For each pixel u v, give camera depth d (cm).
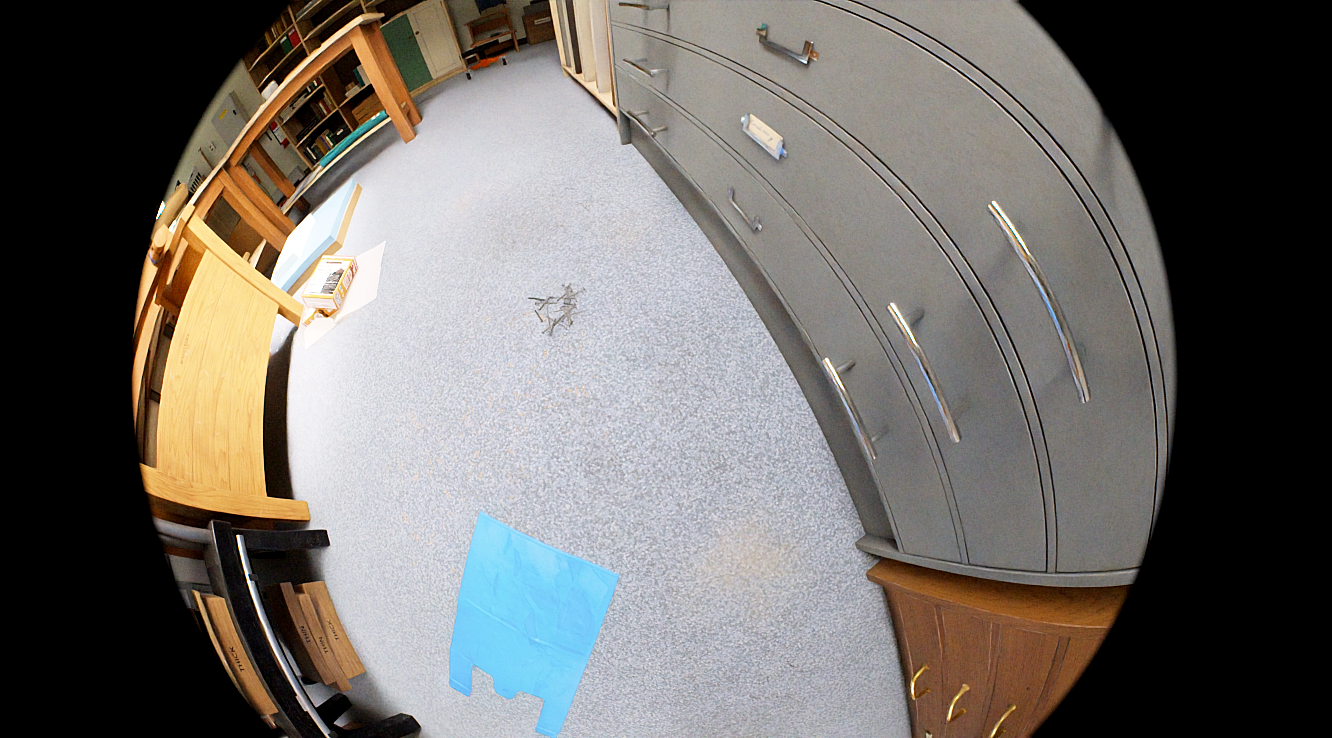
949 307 19.2
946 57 6.2
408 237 74.0
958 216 14.5
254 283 37.7
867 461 39.1
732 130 35.9
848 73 15.2
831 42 13.8
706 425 55.7
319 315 62.9
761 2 15.2
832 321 37.3
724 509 51.0
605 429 55.7
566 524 50.5
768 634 42.8
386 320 64.5
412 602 43.1
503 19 123.0
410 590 44.0
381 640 37.7
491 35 123.4
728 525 50.1
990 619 13.7
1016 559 12.5
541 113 94.2
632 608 45.6
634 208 72.1
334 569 42.6
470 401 57.5
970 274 15.7
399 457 53.6
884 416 33.1
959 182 12.7
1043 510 10.2
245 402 32.8
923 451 27.3
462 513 50.5
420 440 54.8
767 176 35.4
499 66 134.7
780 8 14.4
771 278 47.2
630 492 52.3
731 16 19.9
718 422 55.8
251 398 35.6
